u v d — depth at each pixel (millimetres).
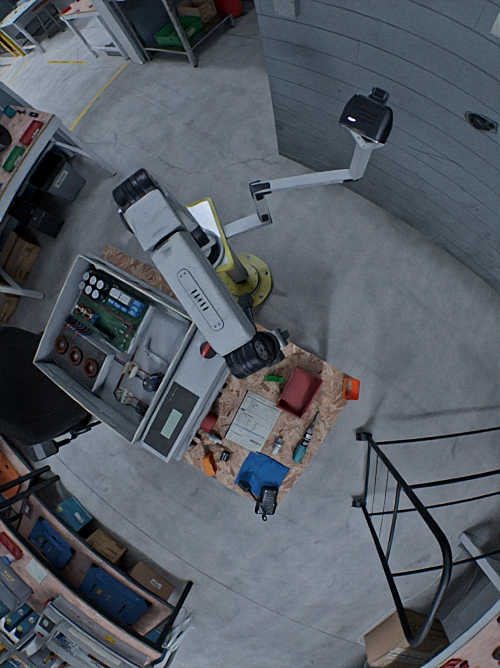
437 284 1693
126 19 1634
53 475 2249
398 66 725
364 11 568
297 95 1224
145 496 2056
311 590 1769
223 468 1134
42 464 2278
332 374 1064
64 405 1325
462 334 1646
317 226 1867
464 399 1626
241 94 2006
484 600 1016
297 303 1882
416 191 1378
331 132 1373
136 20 1754
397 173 1349
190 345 939
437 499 1624
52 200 2341
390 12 517
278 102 1360
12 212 2003
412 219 1647
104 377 1089
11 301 2283
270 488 1069
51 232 2211
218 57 2067
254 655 1818
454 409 1639
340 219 1837
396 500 1060
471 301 1635
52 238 2312
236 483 1121
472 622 957
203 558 1950
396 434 1721
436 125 875
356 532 1735
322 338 1844
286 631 1780
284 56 991
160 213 457
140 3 1617
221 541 1927
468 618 1013
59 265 2278
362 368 1786
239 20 2046
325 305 1846
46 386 1251
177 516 2001
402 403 1722
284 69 1078
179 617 1976
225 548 1919
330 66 921
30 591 1357
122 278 979
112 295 1025
